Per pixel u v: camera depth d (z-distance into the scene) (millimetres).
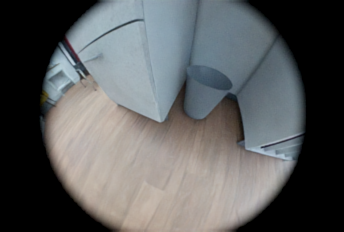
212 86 450
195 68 388
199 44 396
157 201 221
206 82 463
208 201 215
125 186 246
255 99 324
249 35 200
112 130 428
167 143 409
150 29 87
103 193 191
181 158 362
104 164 292
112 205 164
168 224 144
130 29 72
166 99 330
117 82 223
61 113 457
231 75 470
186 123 488
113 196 197
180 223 148
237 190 223
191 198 233
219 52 383
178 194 248
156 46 127
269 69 208
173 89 381
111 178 255
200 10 208
